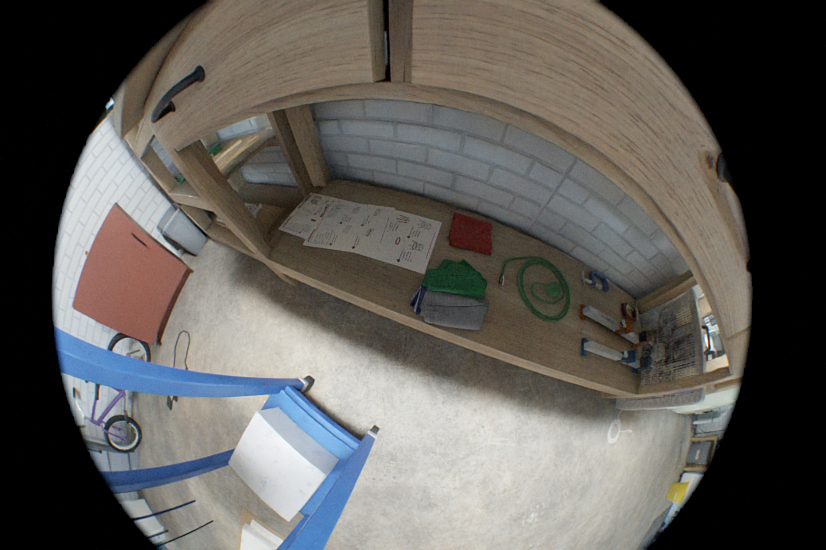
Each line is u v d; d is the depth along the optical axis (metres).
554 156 0.378
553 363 0.451
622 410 0.532
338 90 0.088
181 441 0.447
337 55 0.054
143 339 0.496
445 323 0.474
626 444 0.436
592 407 0.574
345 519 0.434
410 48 0.055
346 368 0.684
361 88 0.085
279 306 0.776
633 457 0.375
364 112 0.481
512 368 0.678
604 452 0.459
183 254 0.929
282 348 0.706
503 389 0.648
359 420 0.611
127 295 0.370
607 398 0.563
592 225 0.479
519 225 0.666
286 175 0.875
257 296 0.794
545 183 0.467
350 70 0.063
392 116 0.472
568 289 0.534
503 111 0.074
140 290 0.463
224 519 0.296
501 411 0.615
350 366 0.688
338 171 0.764
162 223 0.647
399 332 0.739
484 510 0.445
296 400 0.454
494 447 0.560
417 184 0.702
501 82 0.050
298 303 0.782
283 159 0.765
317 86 0.074
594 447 0.487
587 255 0.593
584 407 0.581
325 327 0.744
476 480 0.509
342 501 0.187
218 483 0.404
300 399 0.456
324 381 0.663
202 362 0.651
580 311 0.511
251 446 0.300
